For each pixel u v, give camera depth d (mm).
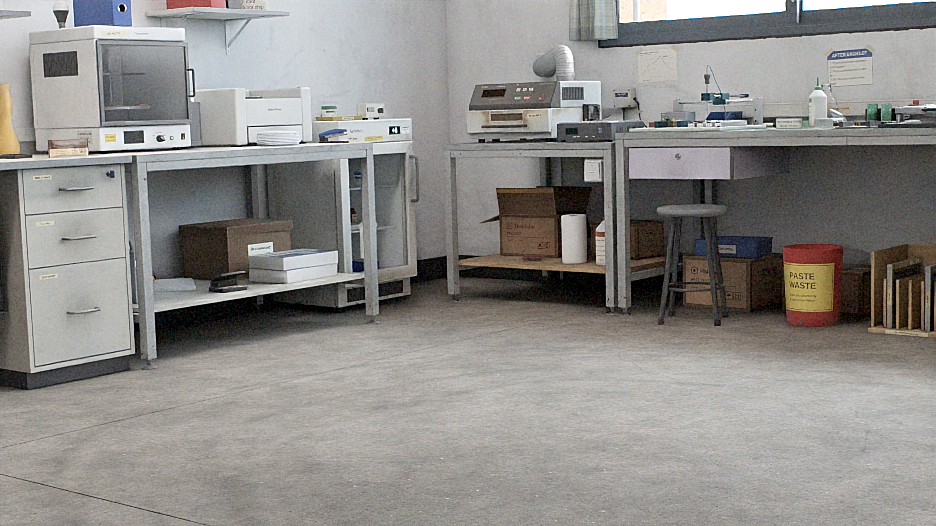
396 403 4155
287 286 5408
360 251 6522
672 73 6386
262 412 4085
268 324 5813
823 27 5909
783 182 6098
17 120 5246
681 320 5590
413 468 3391
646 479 3228
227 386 4496
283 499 3150
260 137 5429
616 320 5641
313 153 5422
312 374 4661
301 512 3043
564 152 5852
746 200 6220
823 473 3234
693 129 5521
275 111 5663
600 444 3576
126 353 4800
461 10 7121
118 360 4812
